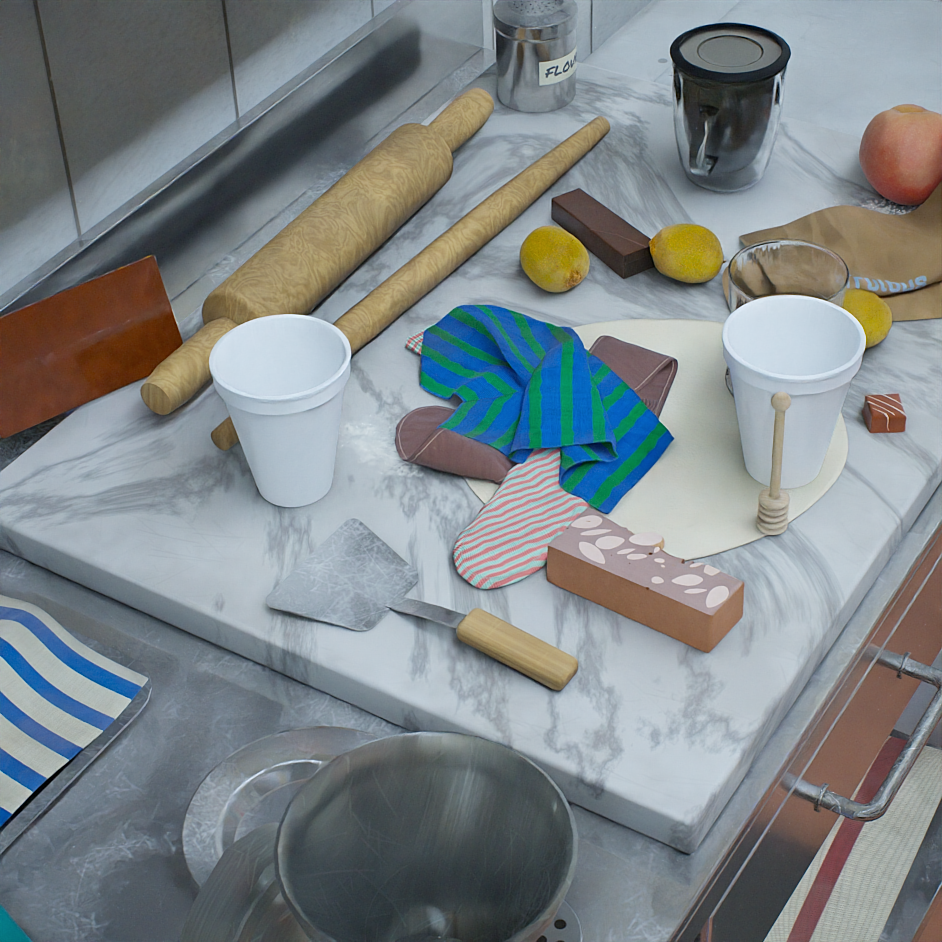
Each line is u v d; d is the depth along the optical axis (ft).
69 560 4.349
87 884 3.757
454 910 2.886
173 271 5.177
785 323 4.369
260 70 5.418
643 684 3.968
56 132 4.777
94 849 3.821
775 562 4.226
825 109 6.299
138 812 3.888
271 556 4.296
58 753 3.897
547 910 2.563
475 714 3.921
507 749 2.777
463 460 4.433
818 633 4.061
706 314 4.919
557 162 5.352
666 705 3.922
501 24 5.561
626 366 4.713
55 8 4.635
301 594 4.171
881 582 4.310
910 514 4.385
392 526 4.356
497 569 4.200
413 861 2.852
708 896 3.751
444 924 2.909
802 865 4.370
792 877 4.323
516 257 5.140
